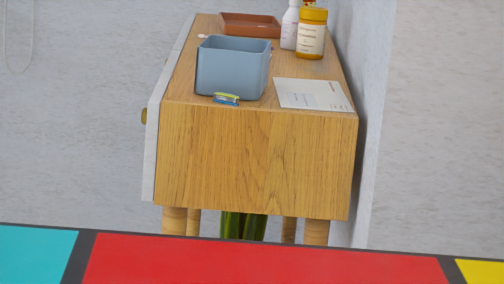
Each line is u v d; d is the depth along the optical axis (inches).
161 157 65.59
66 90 111.00
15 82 110.86
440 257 48.52
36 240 46.31
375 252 48.43
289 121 64.92
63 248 45.69
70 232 47.56
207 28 91.19
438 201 59.88
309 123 64.93
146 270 44.17
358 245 64.47
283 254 47.22
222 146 65.37
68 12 108.97
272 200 66.19
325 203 66.19
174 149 65.45
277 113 64.80
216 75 66.56
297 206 66.27
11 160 112.97
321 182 65.86
